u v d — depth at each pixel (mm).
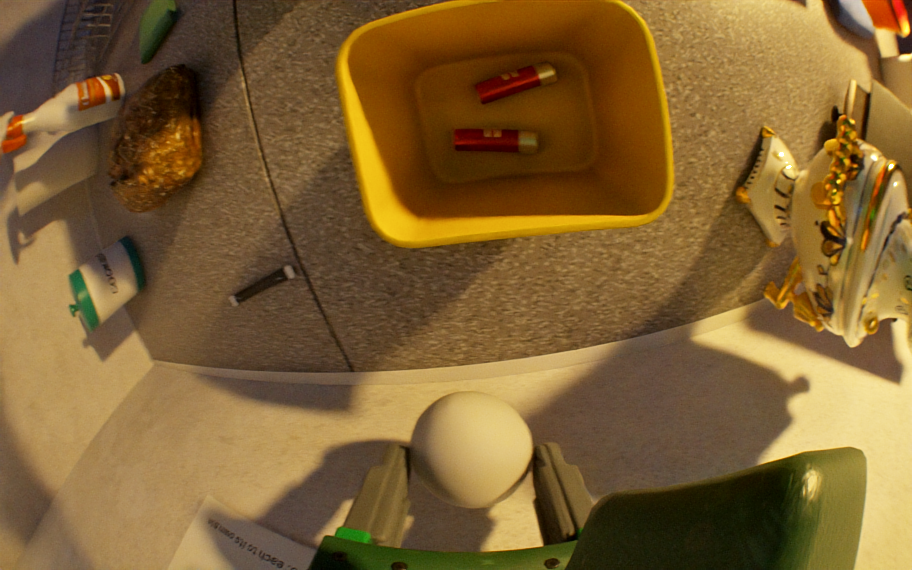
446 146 200
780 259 175
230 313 313
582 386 230
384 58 132
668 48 137
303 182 229
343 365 307
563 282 230
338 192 228
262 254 266
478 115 188
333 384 316
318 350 305
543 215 134
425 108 190
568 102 173
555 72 158
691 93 148
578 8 89
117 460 184
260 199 241
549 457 130
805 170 85
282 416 280
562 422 205
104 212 311
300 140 214
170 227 279
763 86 116
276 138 215
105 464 165
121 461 185
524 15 101
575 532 77
